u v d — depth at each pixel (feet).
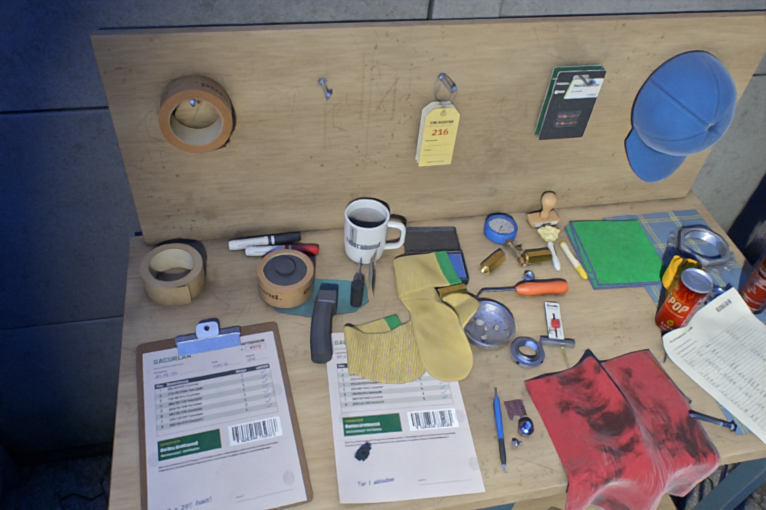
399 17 3.490
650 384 3.531
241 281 3.825
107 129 3.625
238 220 3.965
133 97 3.229
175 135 3.225
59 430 5.674
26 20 3.110
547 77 3.652
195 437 3.118
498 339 3.659
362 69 3.376
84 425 5.696
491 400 3.394
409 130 3.728
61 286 4.427
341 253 4.040
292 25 3.169
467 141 3.876
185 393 3.277
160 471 2.991
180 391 3.283
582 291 3.970
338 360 3.493
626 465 3.173
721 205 5.251
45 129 3.548
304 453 3.116
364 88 3.462
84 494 5.671
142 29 3.038
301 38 3.182
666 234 4.379
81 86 3.410
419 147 3.735
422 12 3.496
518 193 4.291
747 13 3.648
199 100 3.130
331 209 4.055
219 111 3.189
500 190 4.236
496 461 3.161
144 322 3.572
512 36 3.414
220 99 3.152
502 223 4.259
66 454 5.927
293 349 3.522
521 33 3.411
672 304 3.650
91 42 2.988
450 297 3.786
